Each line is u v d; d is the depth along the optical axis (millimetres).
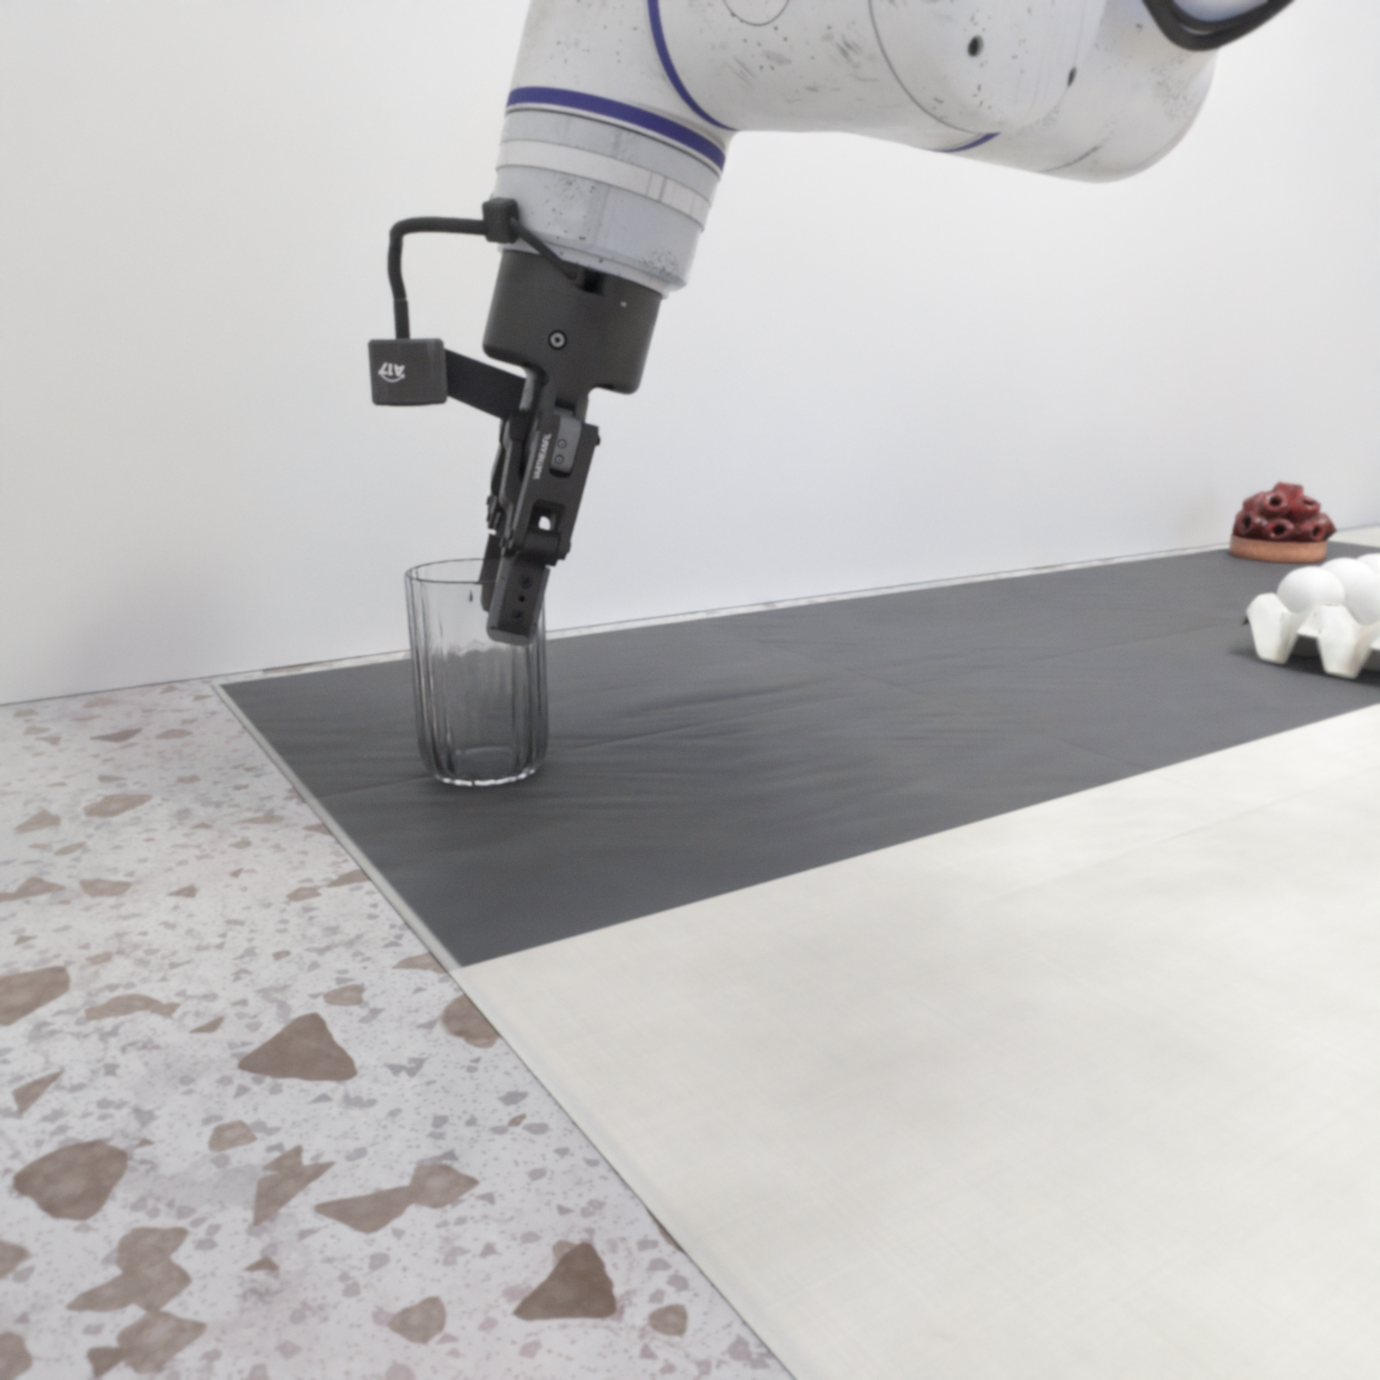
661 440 891
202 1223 266
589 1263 255
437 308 776
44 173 638
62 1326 235
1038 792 539
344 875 455
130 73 648
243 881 449
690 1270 253
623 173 466
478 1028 349
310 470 756
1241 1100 309
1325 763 575
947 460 1054
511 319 495
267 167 699
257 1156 290
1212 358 1226
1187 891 435
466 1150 293
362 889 443
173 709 680
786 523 973
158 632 728
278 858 471
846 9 363
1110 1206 270
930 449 1040
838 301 949
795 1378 224
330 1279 250
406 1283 249
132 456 697
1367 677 737
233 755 598
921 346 1007
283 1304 243
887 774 564
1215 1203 270
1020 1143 293
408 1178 283
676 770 571
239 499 736
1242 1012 352
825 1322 237
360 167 728
